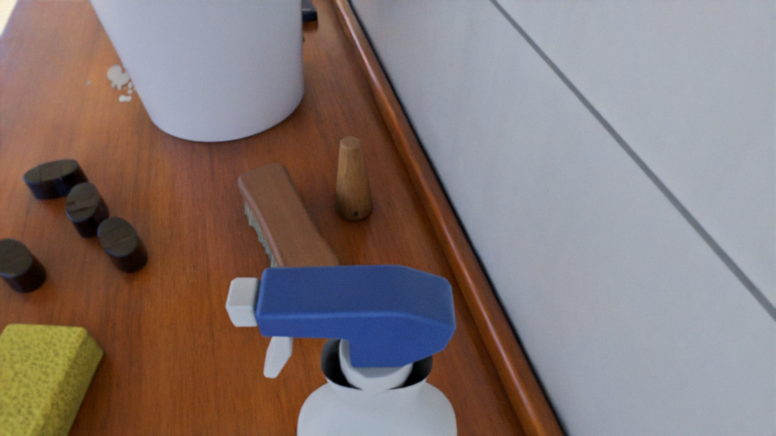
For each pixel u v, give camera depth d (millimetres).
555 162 320
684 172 211
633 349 279
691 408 243
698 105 198
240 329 467
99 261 517
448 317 207
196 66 553
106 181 595
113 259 498
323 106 695
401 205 573
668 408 260
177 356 449
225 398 424
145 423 409
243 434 405
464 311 482
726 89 184
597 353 316
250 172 537
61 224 550
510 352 416
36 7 884
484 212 451
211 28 523
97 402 420
